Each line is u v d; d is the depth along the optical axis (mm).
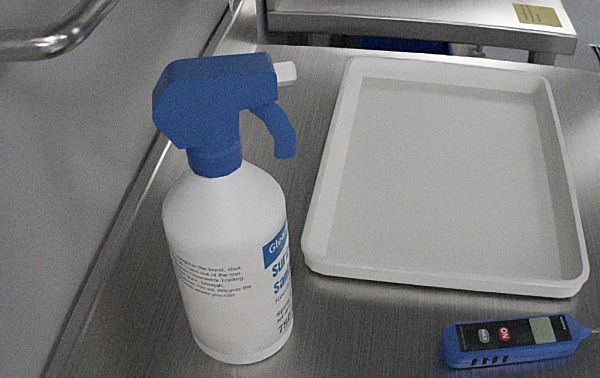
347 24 982
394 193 650
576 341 482
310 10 984
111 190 494
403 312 540
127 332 491
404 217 624
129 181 530
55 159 398
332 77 827
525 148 702
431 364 498
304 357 508
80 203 440
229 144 393
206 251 409
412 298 551
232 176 409
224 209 406
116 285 465
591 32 2841
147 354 512
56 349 399
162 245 566
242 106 375
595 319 520
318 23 989
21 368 362
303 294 559
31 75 356
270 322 477
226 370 500
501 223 613
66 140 411
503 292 544
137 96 531
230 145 394
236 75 360
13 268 353
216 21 749
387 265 548
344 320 536
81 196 441
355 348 513
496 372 488
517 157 690
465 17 962
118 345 473
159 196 549
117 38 476
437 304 545
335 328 530
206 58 373
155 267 551
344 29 989
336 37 2347
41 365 389
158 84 374
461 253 585
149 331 530
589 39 2783
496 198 640
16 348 357
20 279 361
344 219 624
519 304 539
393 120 746
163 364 504
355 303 549
